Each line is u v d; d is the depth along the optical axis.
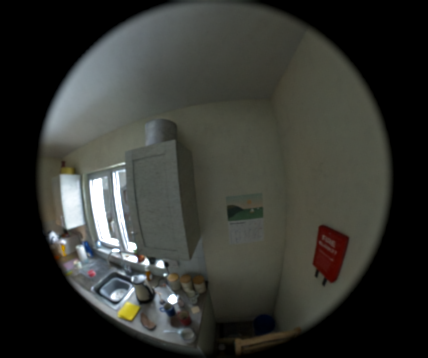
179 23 0.242
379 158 0.148
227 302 0.862
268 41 0.335
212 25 0.271
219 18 0.237
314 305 0.312
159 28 0.243
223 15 0.223
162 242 0.598
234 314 0.850
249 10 0.190
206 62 0.489
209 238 0.887
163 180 0.599
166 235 0.595
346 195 0.295
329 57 0.201
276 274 0.825
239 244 0.864
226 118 0.885
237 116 0.877
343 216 0.303
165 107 0.869
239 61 0.488
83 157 1.060
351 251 0.228
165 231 0.596
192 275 0.891
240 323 0.803
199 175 0.900
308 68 0.337
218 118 0.891
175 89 0.680
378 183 0.157
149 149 0.602
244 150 0.870
